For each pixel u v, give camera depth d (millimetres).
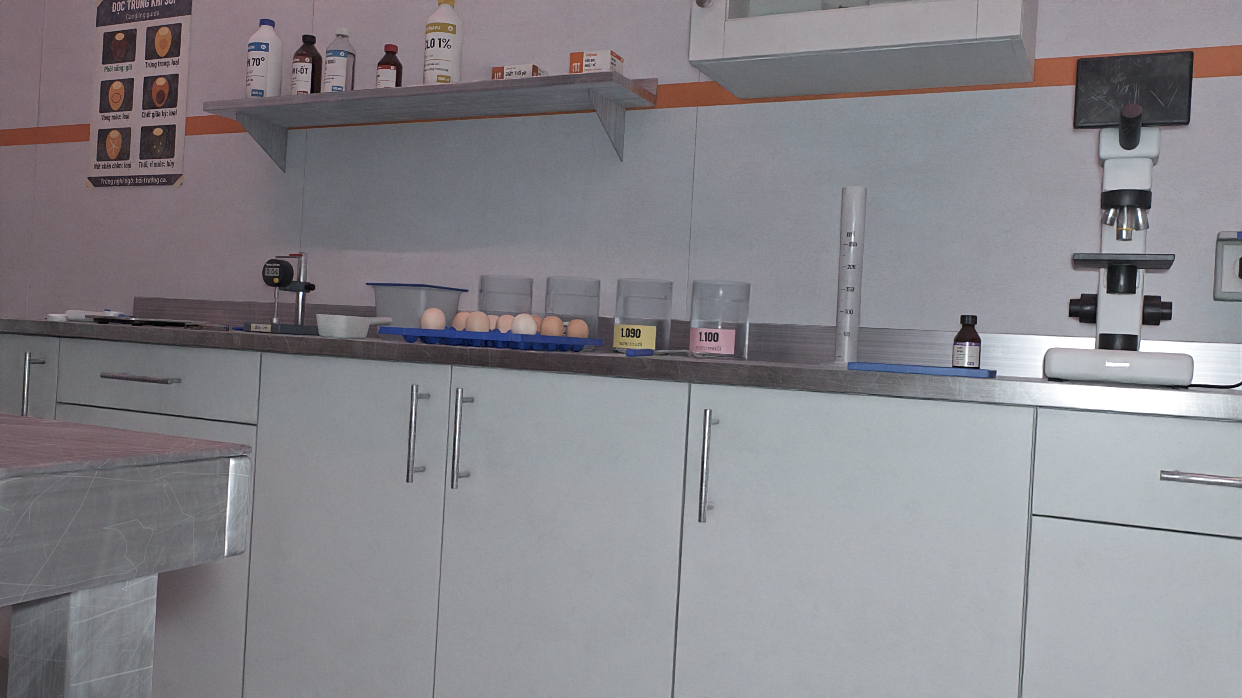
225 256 2877
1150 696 1267
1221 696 1234
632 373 1548
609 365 1566
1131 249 1585
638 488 1583
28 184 3269
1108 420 1296
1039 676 1324
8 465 321
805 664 1460
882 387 1382
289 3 2794
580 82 2134
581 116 2382
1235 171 1798
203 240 2916
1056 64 1931
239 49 2873
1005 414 1350
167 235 2982
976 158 1991
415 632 1763
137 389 2085
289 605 1891
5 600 321
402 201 2606
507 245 2463
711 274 2229
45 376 2214
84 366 2159
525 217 2443
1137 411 1246
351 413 1837
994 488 1354
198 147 2935
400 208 2609
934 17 1739
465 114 2489
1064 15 1928
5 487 319
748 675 1497
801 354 2069
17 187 3293
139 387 2083
